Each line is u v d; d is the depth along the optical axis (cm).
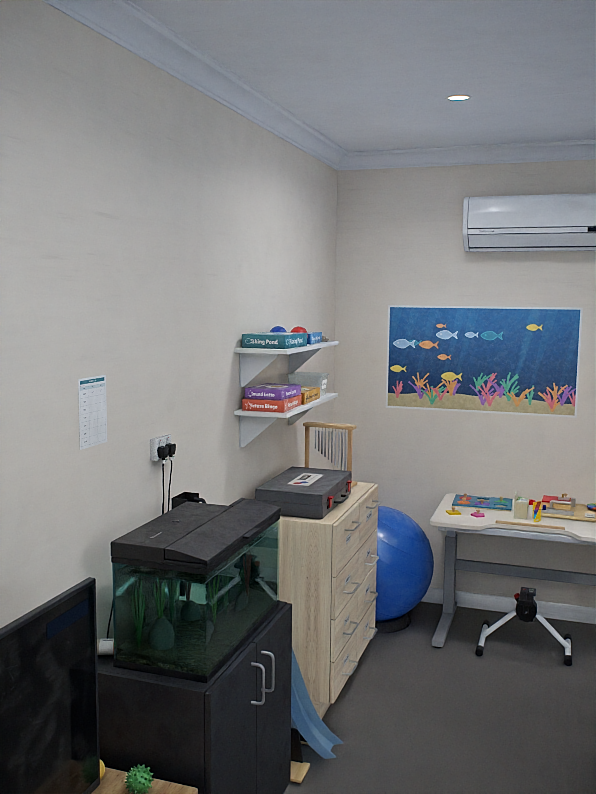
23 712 176.8
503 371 457.2
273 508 273.3
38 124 207.6
